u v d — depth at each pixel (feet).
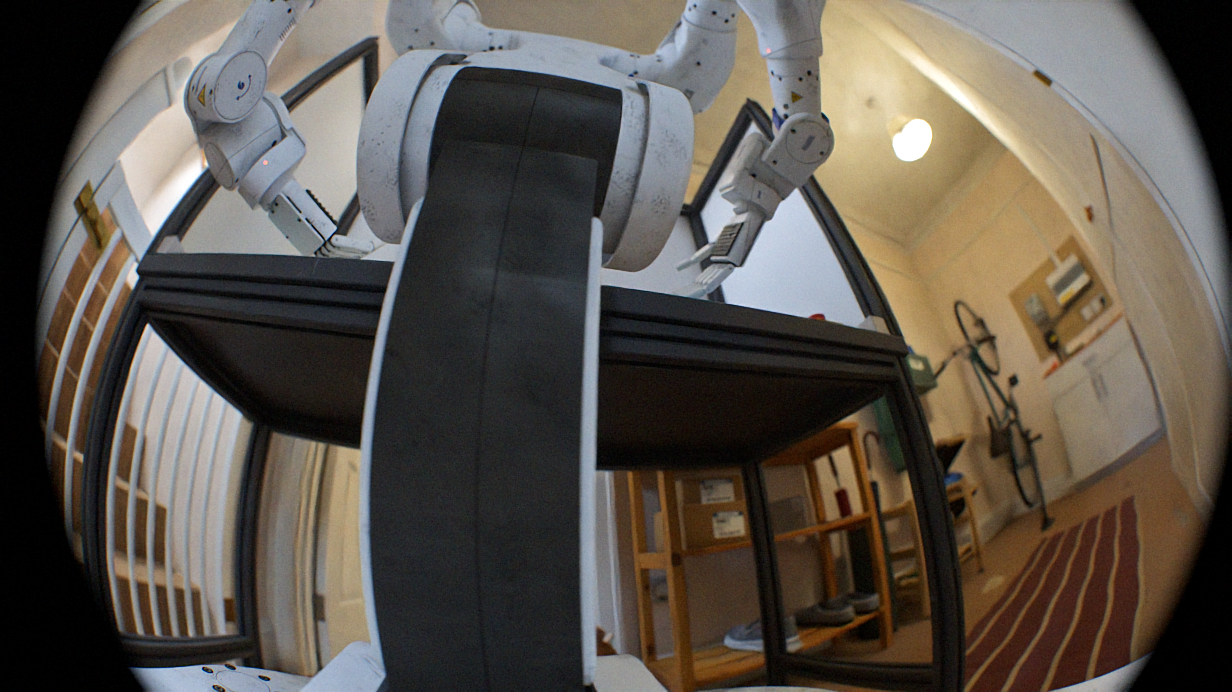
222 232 1.228
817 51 1.180
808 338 1.486
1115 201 0.871
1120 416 2.757
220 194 1.116
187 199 0.787
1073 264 4.426
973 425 6.811
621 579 3.252
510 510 0.474
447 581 0.410
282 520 2.259
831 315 2.381
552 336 0.571
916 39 2.744
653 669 2.539
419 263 0.533
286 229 0.952
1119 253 1.288
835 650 3.025
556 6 4.570
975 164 7.010
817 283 2.537
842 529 3.692
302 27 5.115
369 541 0.390
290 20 0.495
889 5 2.178
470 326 0.532
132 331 0.497
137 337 0.528
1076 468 3.741
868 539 3.273
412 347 0.494
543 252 0.607
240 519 1.327
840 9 4.398
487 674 0.374
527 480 0.495
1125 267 1.288
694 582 3.426
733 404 2.052
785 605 3.500
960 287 8.304
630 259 0.871
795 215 2.804
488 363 0.525
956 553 1.157
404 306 0.507
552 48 1.256
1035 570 2.098
